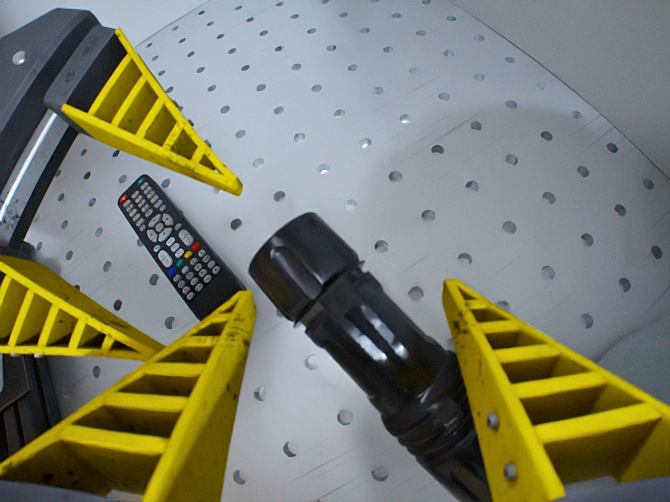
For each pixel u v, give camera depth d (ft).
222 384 0.253
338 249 0.334
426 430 0.283
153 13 1.583
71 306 0.302
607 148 0.991
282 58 1.380
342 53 1.330
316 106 1.243
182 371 0.241
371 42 1.329
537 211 0.960
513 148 1.047
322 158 1.151
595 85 0.990
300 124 1.223
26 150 0.343
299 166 1.155
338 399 0.870
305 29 1.433
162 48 1.599
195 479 0.188
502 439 0.193
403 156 1.102
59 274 1.183
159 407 0.208
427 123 1.134
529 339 0.251
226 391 0.259
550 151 1.022
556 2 0.922
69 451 0.188
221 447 0.235
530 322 0.855
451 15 1.327
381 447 0.809
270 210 1.112
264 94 1.315
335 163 1.135
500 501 0.188
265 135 1.233
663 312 0.785
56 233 1.265
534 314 0.860
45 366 1.024
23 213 0.380
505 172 1.022
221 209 1.147
